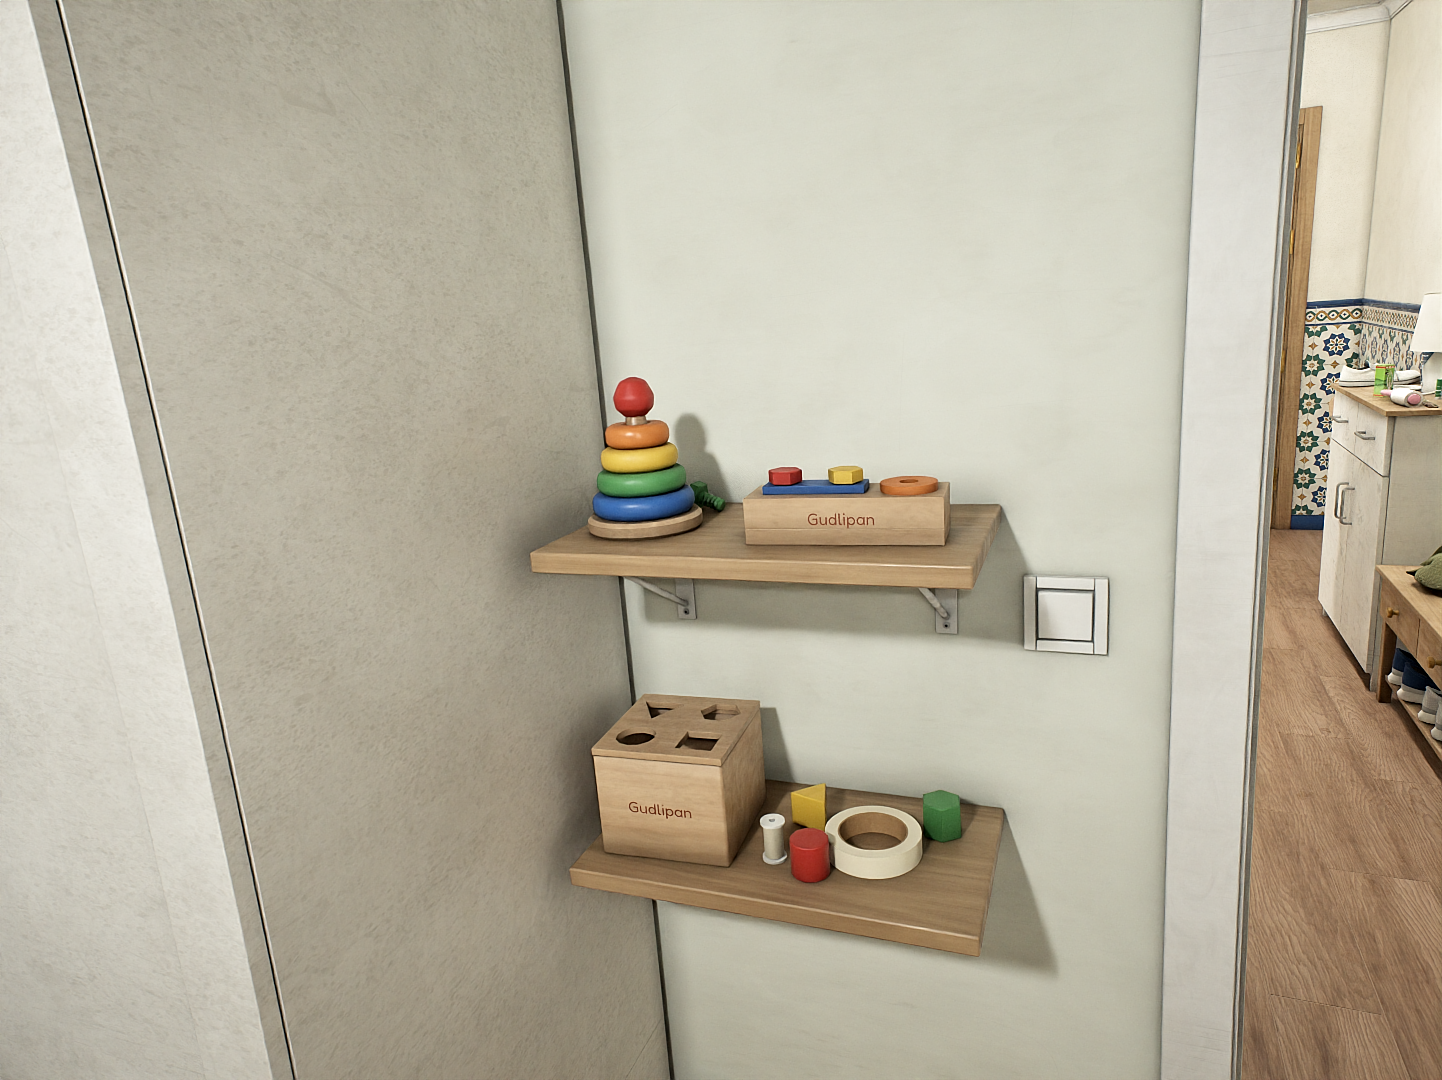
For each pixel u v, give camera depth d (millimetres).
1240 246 878
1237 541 940
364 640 790
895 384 1031
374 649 801
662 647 1221
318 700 746
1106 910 1095
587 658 1133
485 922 955
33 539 673
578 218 1097
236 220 670
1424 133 4029
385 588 812
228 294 664
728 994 1322
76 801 731
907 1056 1241
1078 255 937
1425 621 2638
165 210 620
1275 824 2544
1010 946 1149
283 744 715
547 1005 1067
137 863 723
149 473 614
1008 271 963
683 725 1085
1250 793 1049
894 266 1001
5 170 583
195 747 655
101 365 596
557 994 1086
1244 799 1011
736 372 1092
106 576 644
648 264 1098
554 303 1052
